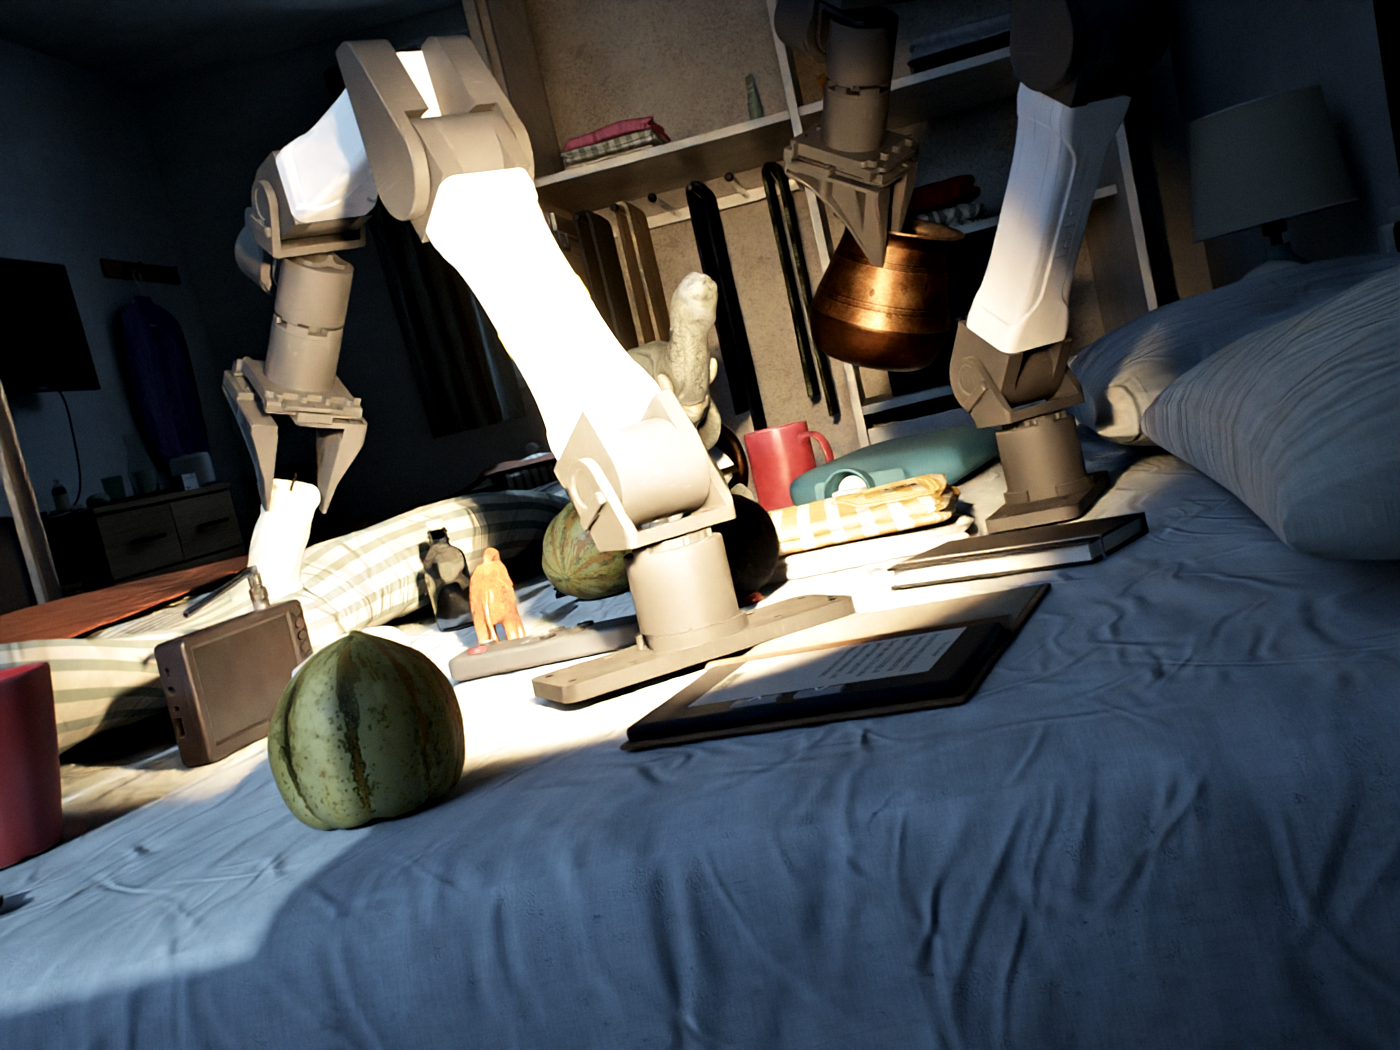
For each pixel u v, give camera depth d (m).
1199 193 2.390
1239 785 0.556
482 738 0.875
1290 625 0.691
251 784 0.910
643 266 3.308
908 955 0.572
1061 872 0.562
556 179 3.194
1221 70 3.145
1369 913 0.548
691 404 1.515
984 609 0.872
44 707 0.863
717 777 0.657
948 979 0.571
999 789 0.577
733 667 0.833
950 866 0.570
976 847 0.569
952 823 0.574
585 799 0.676
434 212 1.024
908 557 1.181
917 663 0.730
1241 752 0.563
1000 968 0.568
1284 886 0.551
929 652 0.749
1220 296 1.516
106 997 0.625
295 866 0.687
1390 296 0.806
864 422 3.162
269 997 0.611
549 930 0.594
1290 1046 0.557
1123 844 0.560
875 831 0.580
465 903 0.607
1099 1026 0.565
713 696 0.766
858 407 3.160
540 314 0.971
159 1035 0.617
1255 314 1.395
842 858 0.578
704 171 3.542
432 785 0.727
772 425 3.758
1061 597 0.875
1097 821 0.563
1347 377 0.698
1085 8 1.073
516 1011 0.595
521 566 1.976
